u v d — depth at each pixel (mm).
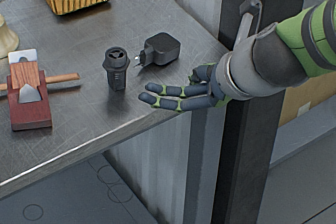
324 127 2036
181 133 1581
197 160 1357
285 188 2132
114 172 1927
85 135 1065
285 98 1940
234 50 883
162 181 1796
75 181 1901
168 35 1184
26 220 1809
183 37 1222
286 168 2185
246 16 916
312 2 2755
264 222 2046
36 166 1022
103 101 1114
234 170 1399
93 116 1092
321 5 756
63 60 1174
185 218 1531
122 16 1256
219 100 971
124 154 1946
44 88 1098
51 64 1167
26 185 1084
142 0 1289
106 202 1858
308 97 2025
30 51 1101
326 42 743
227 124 1343
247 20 918
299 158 2214
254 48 847
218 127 1297
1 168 1016
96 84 1139
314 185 2143
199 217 1490
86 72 1157
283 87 873
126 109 1104
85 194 1873
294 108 2013
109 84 1135
